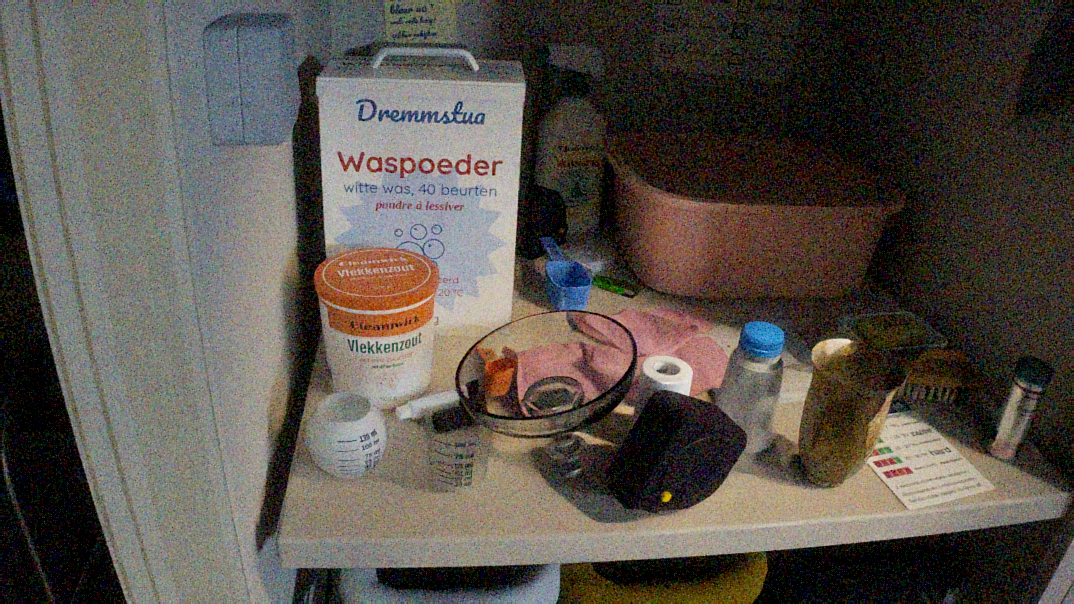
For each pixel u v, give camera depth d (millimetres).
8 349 1388
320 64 970
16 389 620
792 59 1139
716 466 619
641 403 687
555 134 1050
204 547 553
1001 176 804
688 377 673
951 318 902
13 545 801
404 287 700
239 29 459
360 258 747
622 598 766
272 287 697
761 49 1126
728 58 1128
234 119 481
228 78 469
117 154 417
